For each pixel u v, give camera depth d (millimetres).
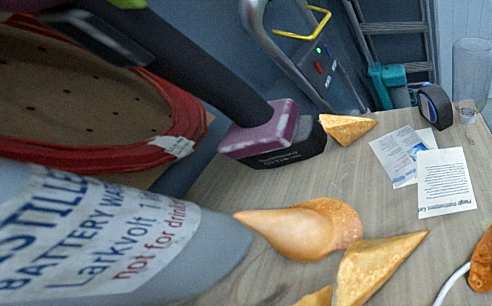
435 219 195
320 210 184
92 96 149
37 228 80
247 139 181
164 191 187
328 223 169
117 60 111
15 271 76
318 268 161
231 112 175
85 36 100
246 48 317
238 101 173
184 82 143
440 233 186
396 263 137
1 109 115
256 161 207
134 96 171
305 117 239
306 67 354
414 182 222
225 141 178
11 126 117
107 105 155
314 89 375
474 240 183
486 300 153
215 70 155
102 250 94
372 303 148
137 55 114
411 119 304
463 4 1065
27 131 122
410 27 976
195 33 244
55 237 83
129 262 103
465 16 1121
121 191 107
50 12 92
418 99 273
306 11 428
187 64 138
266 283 153
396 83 926
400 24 977
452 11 1078
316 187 213
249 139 181
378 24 954
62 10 95
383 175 229
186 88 147
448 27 1143
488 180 232
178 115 182
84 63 148
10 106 118
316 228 157
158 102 186
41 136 126
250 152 185
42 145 113
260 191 206
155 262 112
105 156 131
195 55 143
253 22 256
